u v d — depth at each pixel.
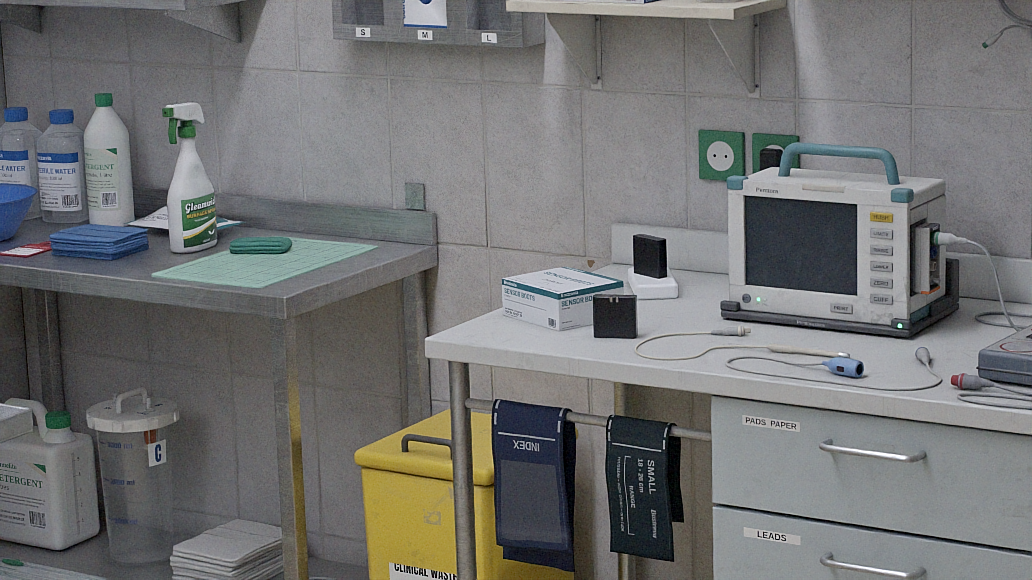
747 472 3.466
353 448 4.593
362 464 4.135
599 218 4.197
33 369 4.999
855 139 3.909
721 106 4.026
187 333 4.755
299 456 4.133
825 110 3.927
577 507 4.347
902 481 3.338
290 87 4.495
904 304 3.596
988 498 3.274
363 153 4.437
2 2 4.508
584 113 4.171
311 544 4.697
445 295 4.405
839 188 3.612
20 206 4.508
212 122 4.611
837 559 3.418
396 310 4.472
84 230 4.414
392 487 4.114
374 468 4.174
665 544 3.582
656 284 3.900
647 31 4.071
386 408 4.531
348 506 4.628
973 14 3.759
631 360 3.529
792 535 3.448
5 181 4.731
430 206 4.382
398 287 4.460
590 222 4.208
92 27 4.722
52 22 4.775
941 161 3.838
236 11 4.510
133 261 4.325
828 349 3.555
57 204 4.686
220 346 4.716
